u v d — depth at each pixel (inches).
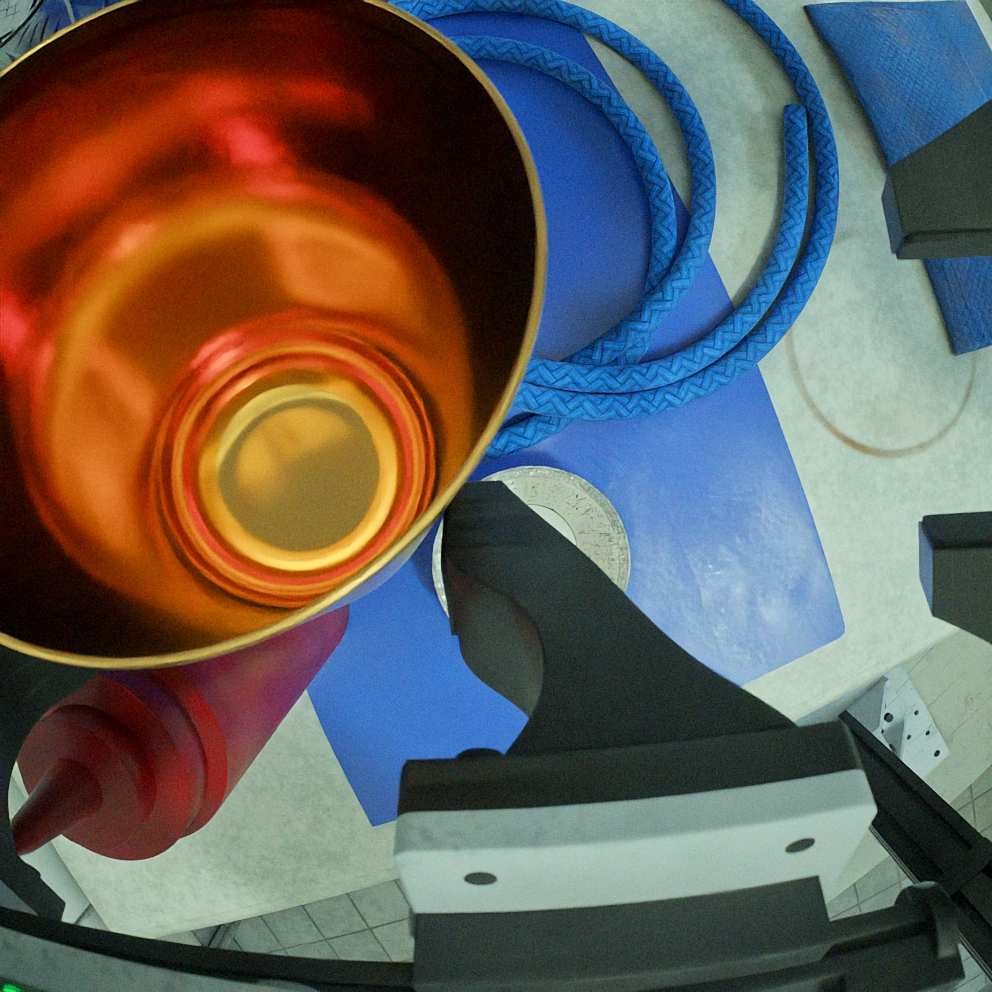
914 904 2.56
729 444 11.98
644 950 2.45
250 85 3.54
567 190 11.54
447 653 12.47
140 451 5.90
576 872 2.45
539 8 10.81
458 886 2.52
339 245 5.13
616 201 11.55
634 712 3.24
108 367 5.08
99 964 1.99
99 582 3.97
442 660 12.49
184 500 6.58
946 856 18.41
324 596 2.42
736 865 2.48
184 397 6.46
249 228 4.96
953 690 29.69
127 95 3.32
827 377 11.84
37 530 3.75
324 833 12.99
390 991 2.60
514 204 2.94
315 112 3.74
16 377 3.94
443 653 12.47
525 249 2.85
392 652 12.48
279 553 6.80
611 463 12.05
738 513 12.11
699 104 11.32
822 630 12.32
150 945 2.71
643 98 11.34
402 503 6.87
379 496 6.95
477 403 3.99
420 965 2.48
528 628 3.92
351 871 13.08
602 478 12.08
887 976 2.33
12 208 3.34
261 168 4.31
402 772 2.66
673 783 2.49
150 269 4.83
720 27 11.10
